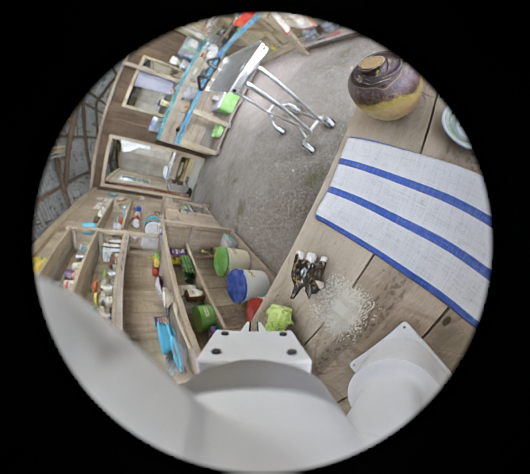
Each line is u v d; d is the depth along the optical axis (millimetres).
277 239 1559
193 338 637
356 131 257
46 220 981
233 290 1401
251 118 2120
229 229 2052
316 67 1233
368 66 124
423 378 99
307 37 1037
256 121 2008
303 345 328
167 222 1542
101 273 1067
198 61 1847
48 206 1017
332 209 291
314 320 307
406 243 194
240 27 1105
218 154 2822
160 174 5235
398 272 202
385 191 220
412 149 180
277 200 1596
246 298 1315
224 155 2627
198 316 1093
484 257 101
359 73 144
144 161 4628
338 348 258
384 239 221
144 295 1169
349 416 99
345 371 237
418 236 180
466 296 115
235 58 690
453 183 134
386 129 210
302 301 335
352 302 254
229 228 2229
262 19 1097
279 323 305
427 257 167
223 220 2379
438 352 130
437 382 87
